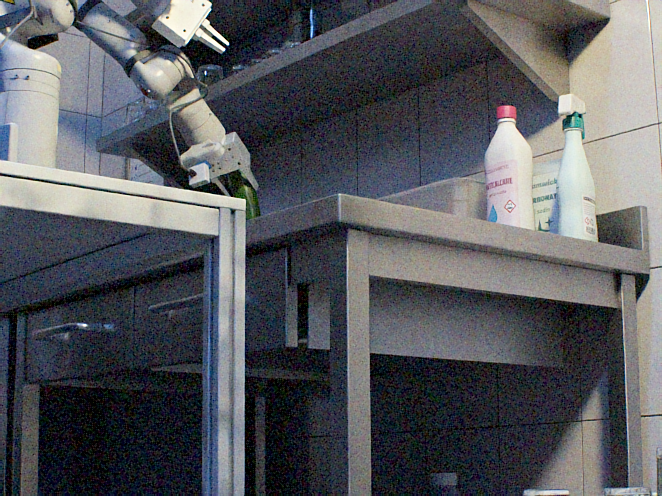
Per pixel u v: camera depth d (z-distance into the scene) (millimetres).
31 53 1562
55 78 1585
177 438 3129
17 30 1603
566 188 1992
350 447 1564
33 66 1559
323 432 2663
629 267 1982
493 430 2268
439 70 2442
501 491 2232
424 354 1862
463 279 1763
